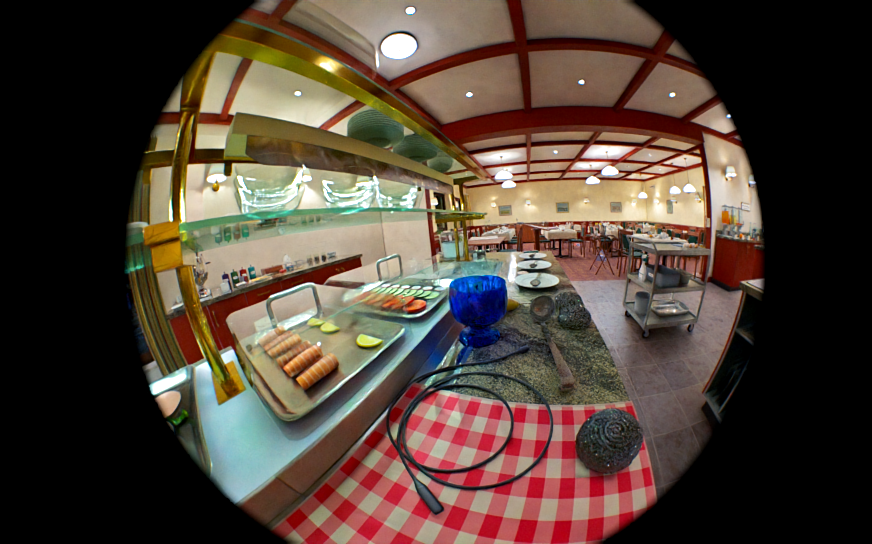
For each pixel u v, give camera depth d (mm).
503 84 1796
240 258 1501
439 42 1105
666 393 587
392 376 255
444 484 118
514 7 602
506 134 2730
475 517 79
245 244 1559
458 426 198
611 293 2293
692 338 832
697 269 2079
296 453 102
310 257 2455
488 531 61
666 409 487
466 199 8859
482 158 5034
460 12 746
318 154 323
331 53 909
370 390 214
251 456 73
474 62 1411
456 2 639
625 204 6446
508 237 5247
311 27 581
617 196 6549
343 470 124
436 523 74
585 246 6276
